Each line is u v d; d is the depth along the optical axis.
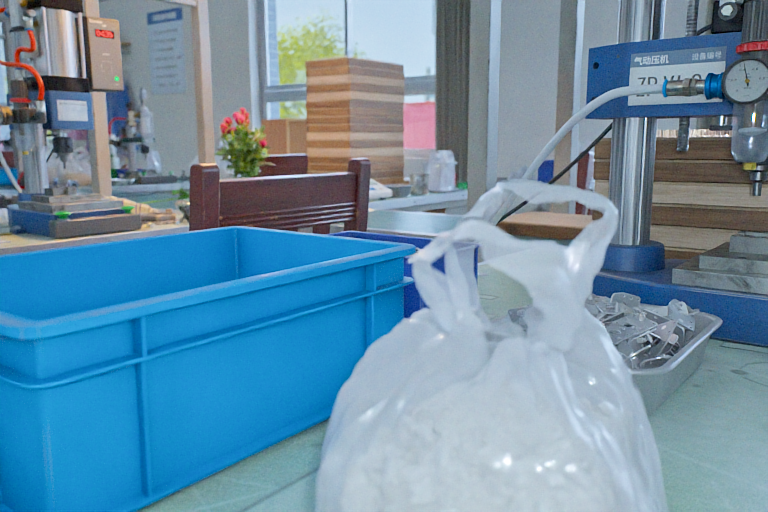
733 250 0.803
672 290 0.771
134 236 1.644
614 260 0.857
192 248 0.686
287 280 0.474
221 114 5.734
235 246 0.729
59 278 0.582
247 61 5.469
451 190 2.886
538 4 3.980
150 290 0.652
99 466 0.385
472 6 1.403
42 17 1.556
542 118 4.052
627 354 0.546
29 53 1.603
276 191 1.191
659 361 0.568
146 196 2.712
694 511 0.408
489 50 1.394
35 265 0.565
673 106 0.787
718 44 0.752
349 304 0.546
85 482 0.379
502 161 4.243
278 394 0.492
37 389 0.357
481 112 1.422
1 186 3.303
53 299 0.579
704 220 0.962
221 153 2.225
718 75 0.713
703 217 0.962
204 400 0.439
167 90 6.109
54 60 1.589
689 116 0.812
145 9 6.153
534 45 4.025
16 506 0.388
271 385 0.485
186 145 6.060
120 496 0.397
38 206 1.596
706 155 0.950
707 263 0.774
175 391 0.420
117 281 0.624
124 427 0.395
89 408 0.377
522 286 1.029
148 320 0.400
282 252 0.690
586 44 3.844
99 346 0.378
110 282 0.619
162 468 0.418
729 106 0.753
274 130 4.388
